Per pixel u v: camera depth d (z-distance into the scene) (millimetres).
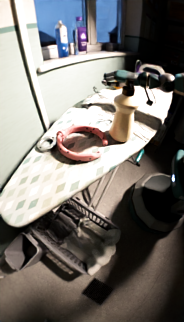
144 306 547
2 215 234
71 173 299
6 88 346
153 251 838
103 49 804
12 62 305
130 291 650
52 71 458
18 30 240
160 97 577
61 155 335
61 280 730
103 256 648
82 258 841
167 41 1184
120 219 1041
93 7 461
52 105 572
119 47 940
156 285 649
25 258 782
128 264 796
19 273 735
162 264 755
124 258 831
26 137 540
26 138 543
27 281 699
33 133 564
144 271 742
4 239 694
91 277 748
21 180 289
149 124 410
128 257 833
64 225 976
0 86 324
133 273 744
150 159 1442
